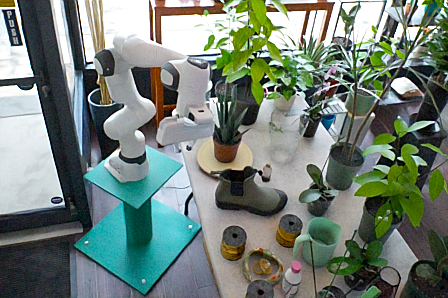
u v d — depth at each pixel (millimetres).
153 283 2083
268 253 1446
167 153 2878
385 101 3327
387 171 1368
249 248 1496
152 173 1986
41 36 1587
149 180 1948
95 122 2531
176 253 2238
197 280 2139
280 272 1396
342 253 1520
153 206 2477
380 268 1362
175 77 1244
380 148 1405
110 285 2062
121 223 2355
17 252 2135
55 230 2276
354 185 1812
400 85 3428
